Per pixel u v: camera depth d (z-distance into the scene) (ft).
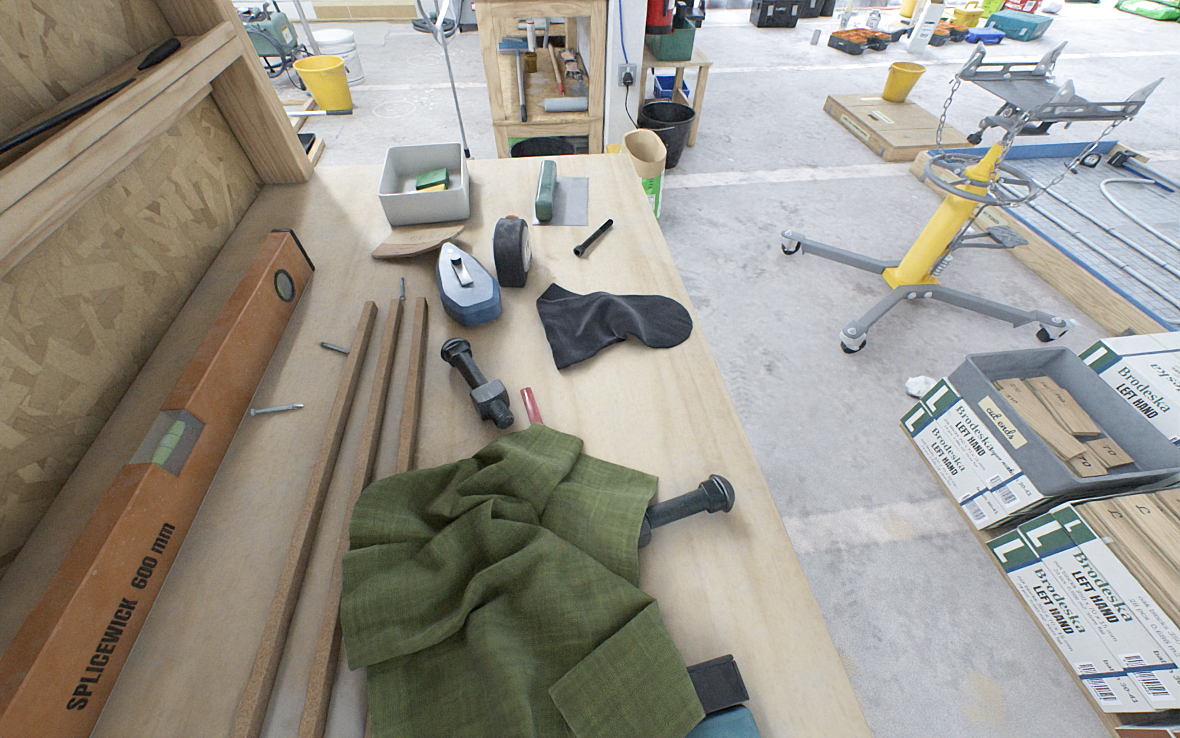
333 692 0.960
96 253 1.424
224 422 1.325
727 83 11.385
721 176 8.209
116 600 0.977
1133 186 7.846
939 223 5.191
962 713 3.167
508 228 1.708
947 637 3.470
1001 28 14.361
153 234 1.643
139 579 1.032
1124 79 12.027
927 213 7.483
